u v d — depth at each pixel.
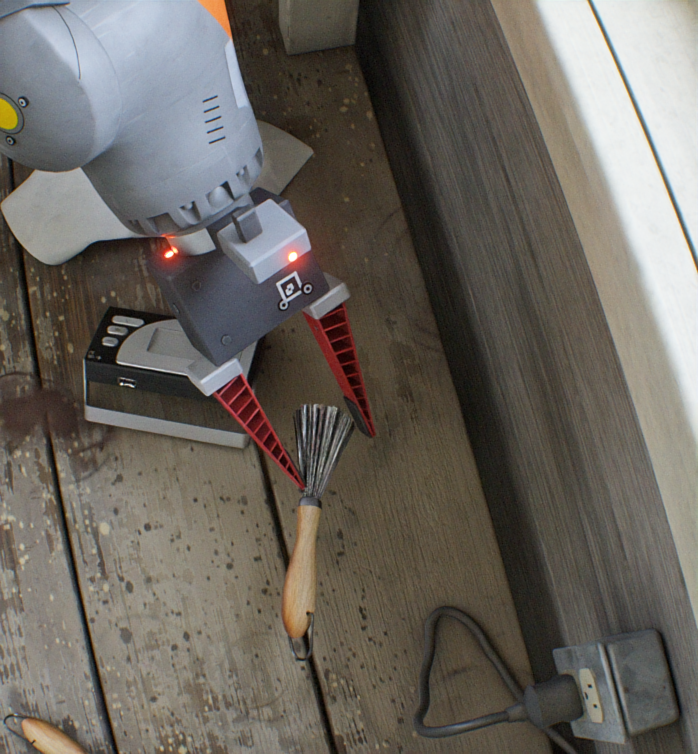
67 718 0.732
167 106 0.525
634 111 0.450
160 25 0.496
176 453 0.798
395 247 0.858
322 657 0.757
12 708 0.731
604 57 0.457
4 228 0.847
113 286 0.836
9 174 0.865
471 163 0.750
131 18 0.486
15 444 0.793
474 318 0.846
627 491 0.577
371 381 0.823
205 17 0.523
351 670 0.755
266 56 0.908
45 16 0.463
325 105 0.895
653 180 0.438
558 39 0.459
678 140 0.446
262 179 0.851
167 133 0.535
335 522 0.788
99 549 0.772
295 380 0.820
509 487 0.851
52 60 0.465
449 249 0.877
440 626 0.768
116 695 0.740
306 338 0.831
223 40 0.545
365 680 0.754
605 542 0.633
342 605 0.770
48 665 0.743
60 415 0.802
